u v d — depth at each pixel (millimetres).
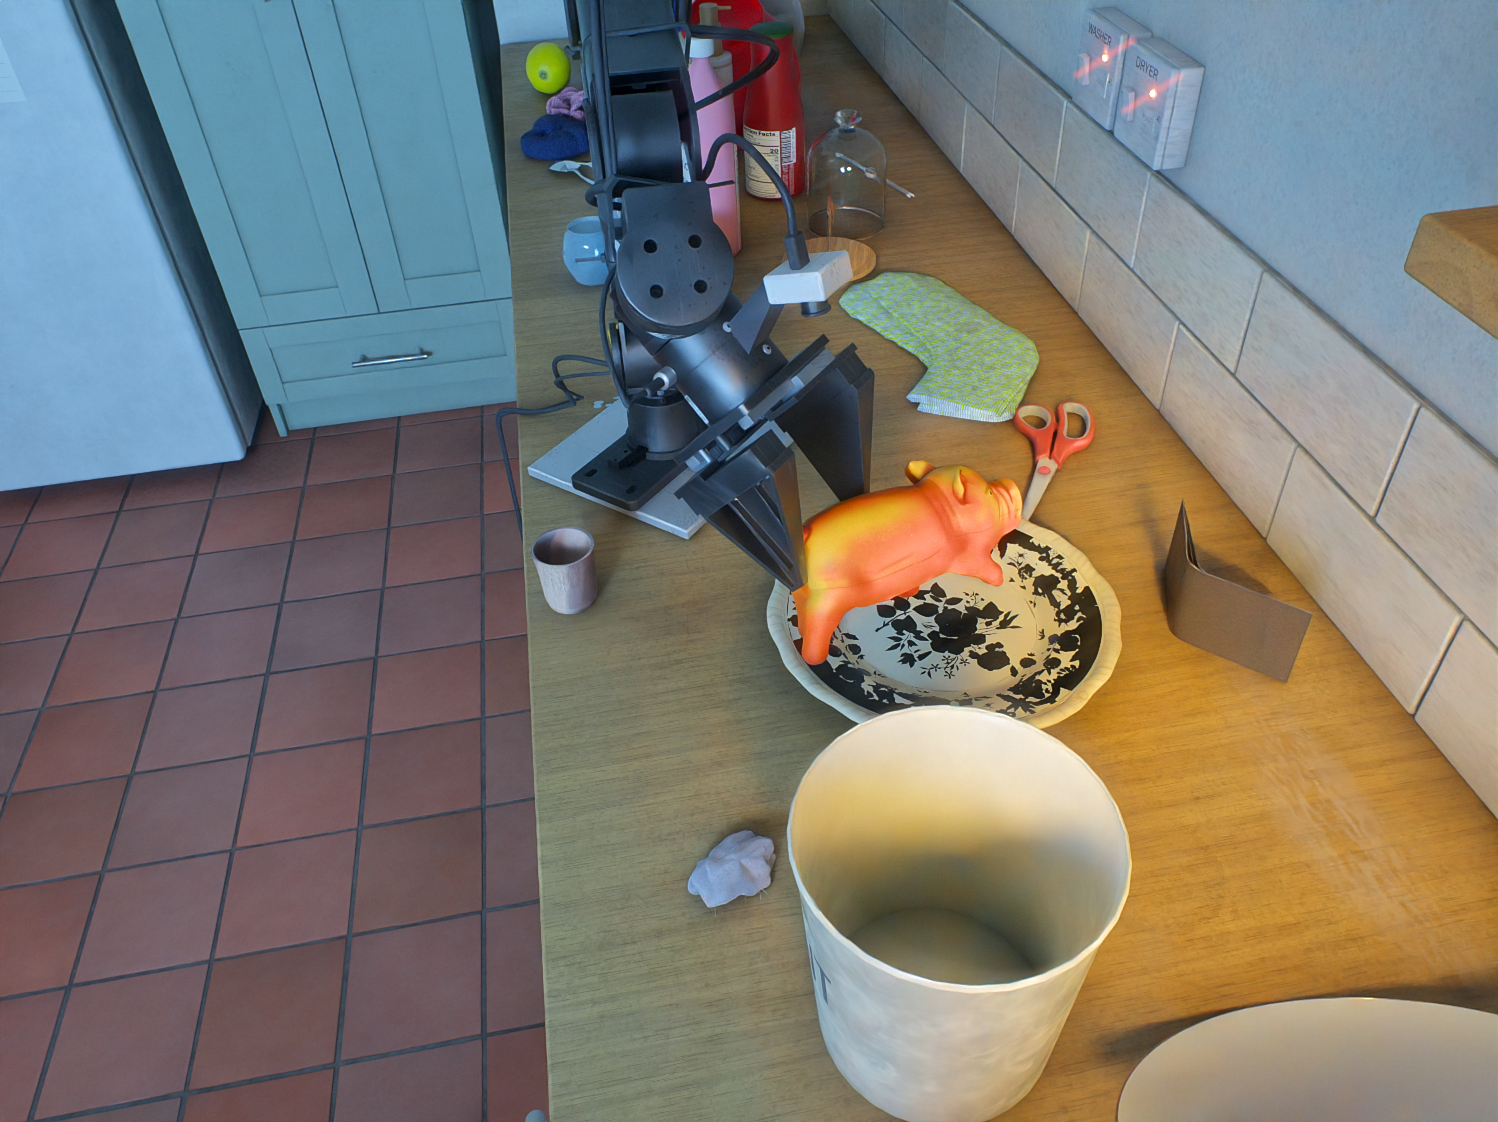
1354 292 810
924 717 604
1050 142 1254
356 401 2756
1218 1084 599
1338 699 821
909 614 893
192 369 2445
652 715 832
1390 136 752
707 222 580
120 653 2201
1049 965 645
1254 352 927
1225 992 656
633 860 738
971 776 626
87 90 2070
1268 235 900
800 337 1240
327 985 1658
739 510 678
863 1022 549
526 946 1695
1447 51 694
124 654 2198
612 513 1016
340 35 2205
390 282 2537
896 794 635
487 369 2717
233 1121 1514
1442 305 729
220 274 2455
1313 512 879
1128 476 1030
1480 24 666
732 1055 638
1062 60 1216
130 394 2455
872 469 1052
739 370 657
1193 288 1005
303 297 2522
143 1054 1589
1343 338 818
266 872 1809
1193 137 986
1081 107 1122
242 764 1979
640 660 875
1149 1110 572
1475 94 678
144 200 2225
